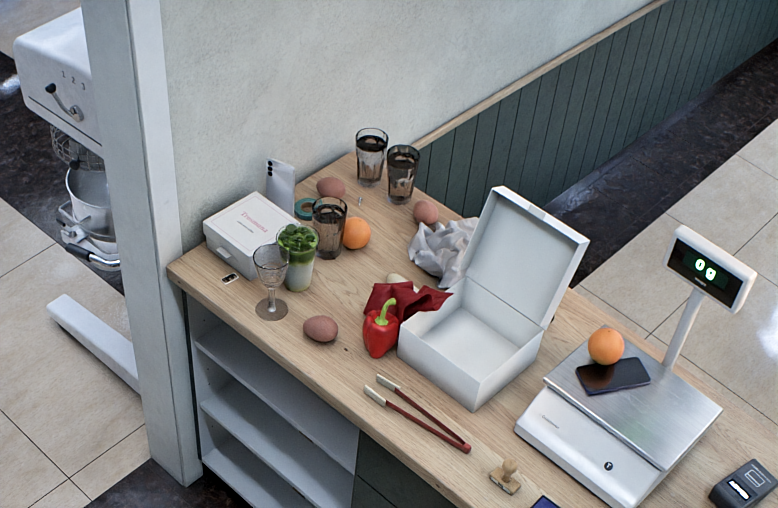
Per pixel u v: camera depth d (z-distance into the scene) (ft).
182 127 7.116
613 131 12.275
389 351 7.371
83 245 10.096
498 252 7.057
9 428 10.964
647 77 11.969
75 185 10.331
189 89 6.906
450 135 9.619
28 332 11.720
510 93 9.853
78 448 10.777
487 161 10.474
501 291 7.151
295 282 7.616
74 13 8.915
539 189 11.817
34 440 10.860
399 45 8.196
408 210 8.205
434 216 7.951
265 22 6.959
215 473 10.121
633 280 11.860
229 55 6.944
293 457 9.110
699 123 13.620
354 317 7.565
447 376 7.007
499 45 9.242
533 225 6.785
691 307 6.338
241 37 6.902
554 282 6.824
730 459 6.747
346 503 8.826
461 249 7.624
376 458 7.379
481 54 9.133
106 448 10.762
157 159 7.092
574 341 7.373
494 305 7.262
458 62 8.961
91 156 9.167
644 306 11.621
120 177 7.466
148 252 7.873
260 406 9.437
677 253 6.145
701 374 11.030
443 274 7.742
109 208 9.751
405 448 6.897
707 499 6.577
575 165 12.111
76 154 9.270
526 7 9.122
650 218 12.475
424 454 6.864
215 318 8.781
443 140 9.590
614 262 12.035
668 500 6.586
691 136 13.444
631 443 6.436
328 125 8.271
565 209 12.583
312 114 8.030
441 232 7.824
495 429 6.956
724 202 12.649
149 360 9.159
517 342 7.310
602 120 11.835
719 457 6.759
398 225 8.107
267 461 9.109
